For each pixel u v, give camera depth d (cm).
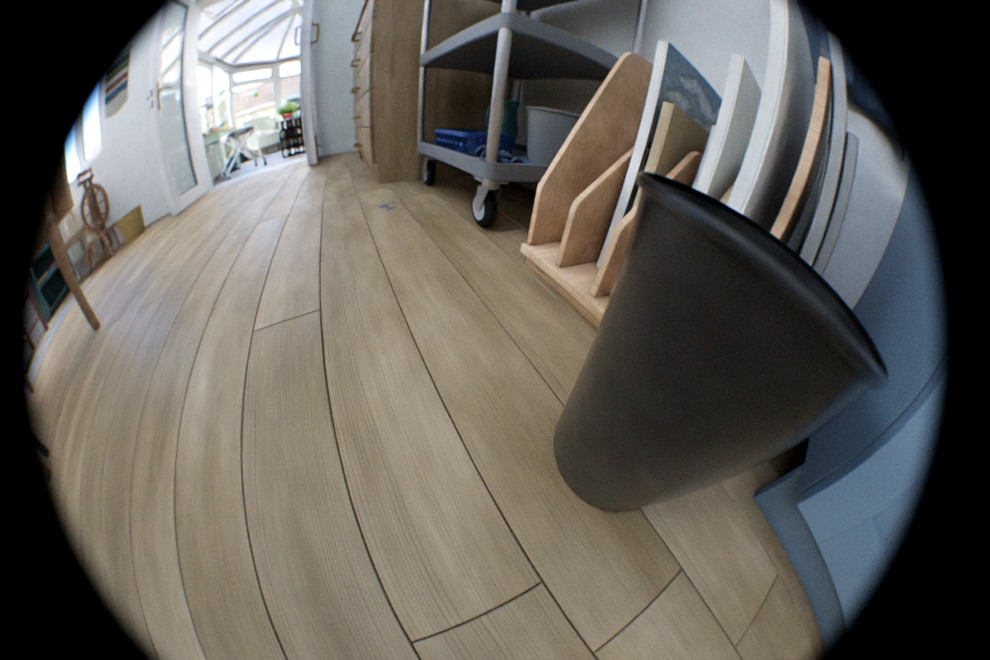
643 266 10.8
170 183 78.1
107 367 19.0
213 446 19.9
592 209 36.7
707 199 15.2
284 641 8.9
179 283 40.6
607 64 36.5
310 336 33.6
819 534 7.6
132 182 64.5
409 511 20.6
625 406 13.4
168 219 93.1
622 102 32.3
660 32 28.5
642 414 12.2
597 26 40.4
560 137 53.4
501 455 25.4
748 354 6.5
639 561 17.7
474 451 25.4
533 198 88.5
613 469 16.0
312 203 75.4
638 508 19.5
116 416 15.0
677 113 22.1
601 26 39.5
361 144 105.9
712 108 25.9
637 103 33.2
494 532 20.0
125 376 20.2
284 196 85.3
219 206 88.4
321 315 36.9
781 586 10.1
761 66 14.9
